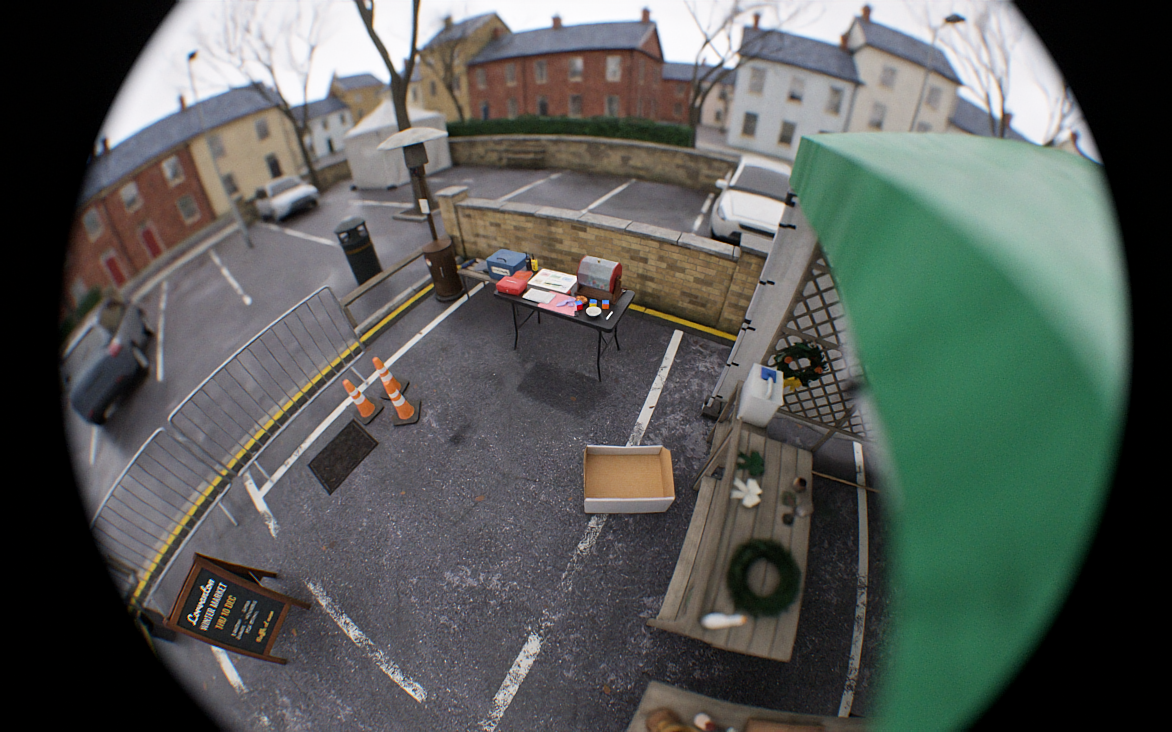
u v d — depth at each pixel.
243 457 1.983
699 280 3.353
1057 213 0.179
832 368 1.841
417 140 2.454
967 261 0.203
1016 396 0.122
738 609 0.955
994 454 0.131
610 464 2.386
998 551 0.091
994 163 0.386
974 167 0.405
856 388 0.450
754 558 1.093
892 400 0.307
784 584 0.969
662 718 0.726
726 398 2.657
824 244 0.743
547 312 2.648
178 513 1.321
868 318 0.416
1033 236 0.165
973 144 0.491
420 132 2.524
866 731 0.469
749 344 2.209
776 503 1.309
